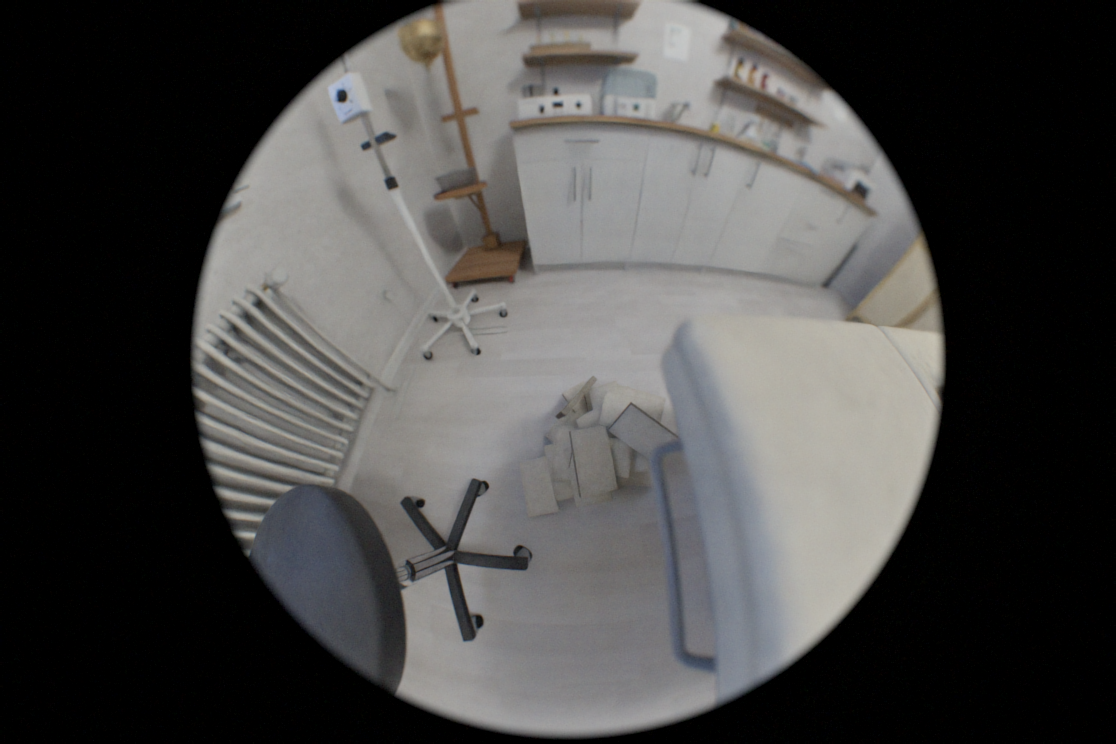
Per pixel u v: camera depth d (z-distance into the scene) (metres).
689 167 0.768
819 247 0.962
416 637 0.277
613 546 0.478
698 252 1.175
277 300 0.338
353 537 0.133
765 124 0.724
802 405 0.105
